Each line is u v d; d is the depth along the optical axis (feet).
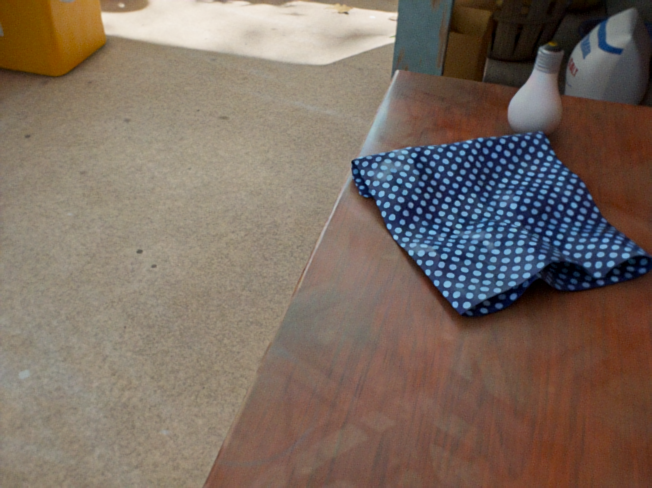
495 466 1.481
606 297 1.903
